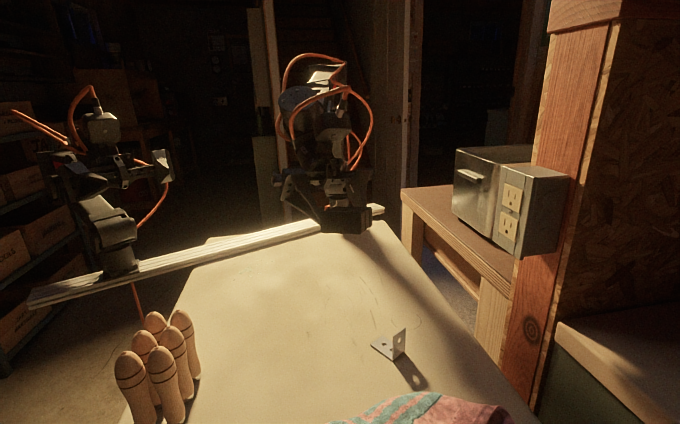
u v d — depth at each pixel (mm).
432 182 4111
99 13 3536
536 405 487
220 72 4867
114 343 1605
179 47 4672
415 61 2497
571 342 408
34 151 1973
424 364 516
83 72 2647
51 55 2341
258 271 792
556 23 379
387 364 518
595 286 428
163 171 575
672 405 313
